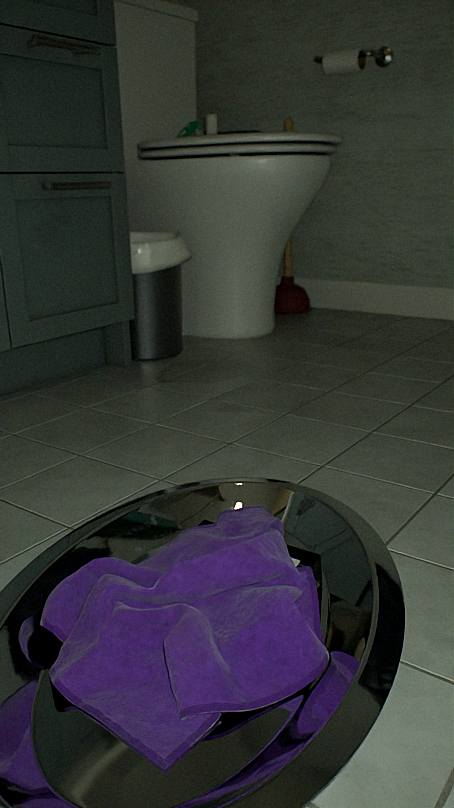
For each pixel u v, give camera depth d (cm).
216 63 200.8
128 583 53.8
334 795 41.1
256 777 40.2
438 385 122.8
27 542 71.6
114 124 123.1
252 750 44.3
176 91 178.1
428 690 49.4
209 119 148.9
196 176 146.1
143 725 46.3
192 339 164.2
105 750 44.6
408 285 183.7
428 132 169.9
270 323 167.7
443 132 167.8
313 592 56.5
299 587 55.8
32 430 104.8
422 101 168.8
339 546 65.7
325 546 67.2
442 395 116.7
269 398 117.5
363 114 178.6
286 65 187.8
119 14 158.1
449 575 63.6
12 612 54.7
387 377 128.2
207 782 42.1
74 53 113.2
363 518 74.8
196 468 89.2
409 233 179.7
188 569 54.4
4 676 49.2
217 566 54.4
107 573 58.8
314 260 198.8
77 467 90.5
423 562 65.9
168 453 94.4
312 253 198.6
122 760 43.8
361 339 159.6
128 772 42.9
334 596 60.0
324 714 44.1
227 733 45.8
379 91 174.5
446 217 172.9
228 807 36.9
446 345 151.8
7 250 109.3
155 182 153.2
